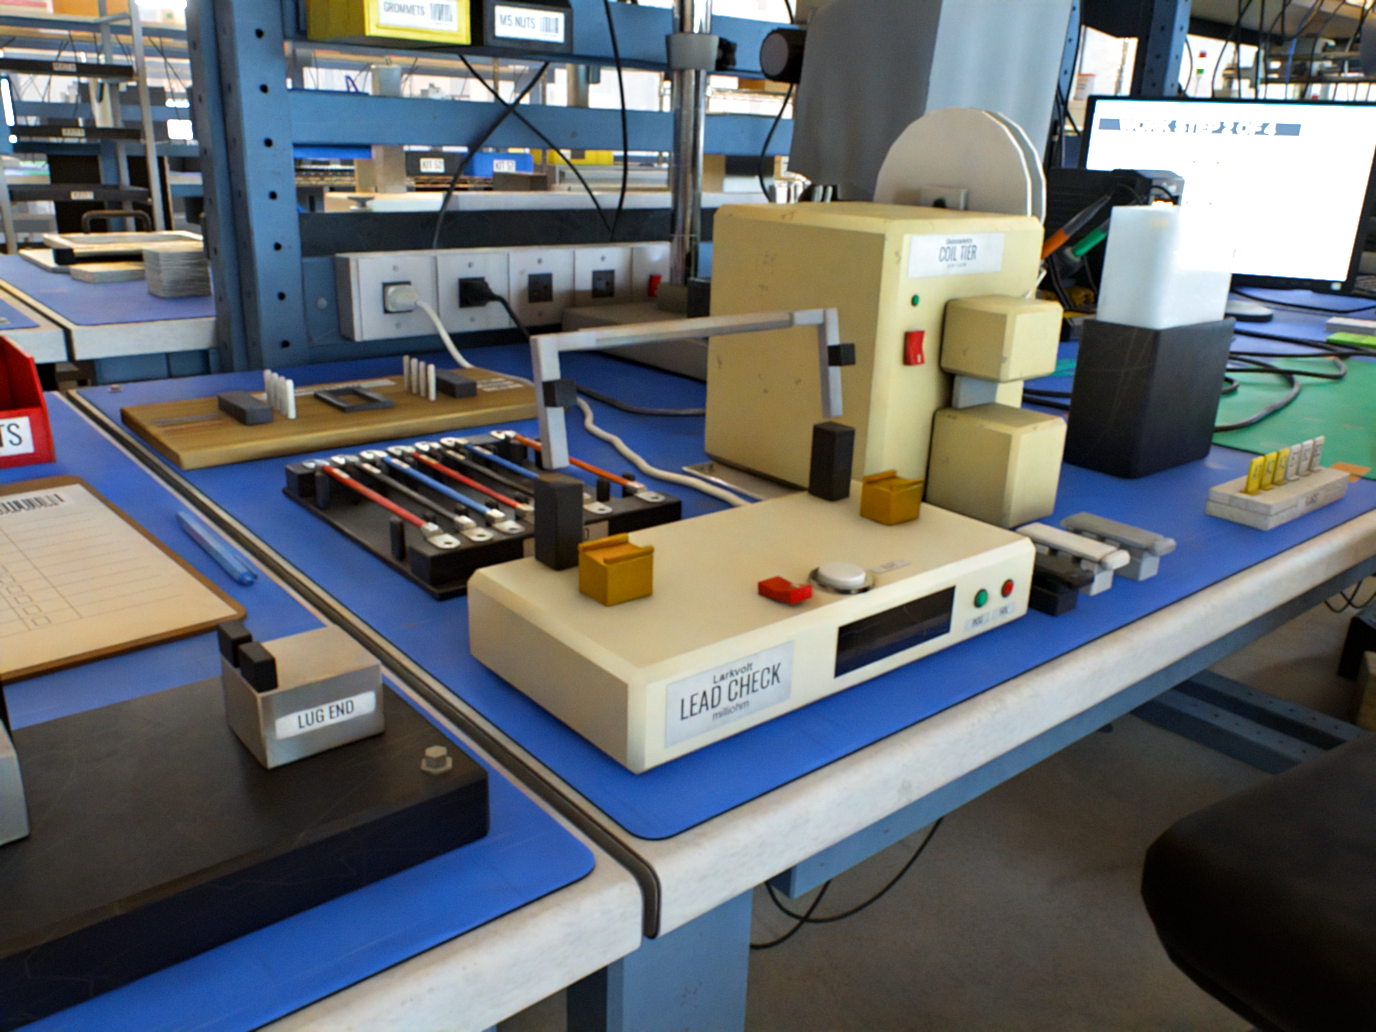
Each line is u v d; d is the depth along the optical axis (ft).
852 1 3.278
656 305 4.524
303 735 1.272
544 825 1.340
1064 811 6.472
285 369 3.791
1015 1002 5.002
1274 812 3.033
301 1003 1.055
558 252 4.306
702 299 3.770
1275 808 3.051
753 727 1.583
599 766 1.471
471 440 2.705
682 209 4.259
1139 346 2.764
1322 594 2.876
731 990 1.762
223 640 1.289
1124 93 25.583
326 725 1.288
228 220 3.761
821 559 1.774
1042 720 1.778
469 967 1.128
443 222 4.448
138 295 4.412
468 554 2.013
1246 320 5.727
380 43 3.567
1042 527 2.206
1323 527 2.543
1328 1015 2.426
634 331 1.748
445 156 14.041
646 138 4.965
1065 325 4.882
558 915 1.201
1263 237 5.759
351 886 1.195
